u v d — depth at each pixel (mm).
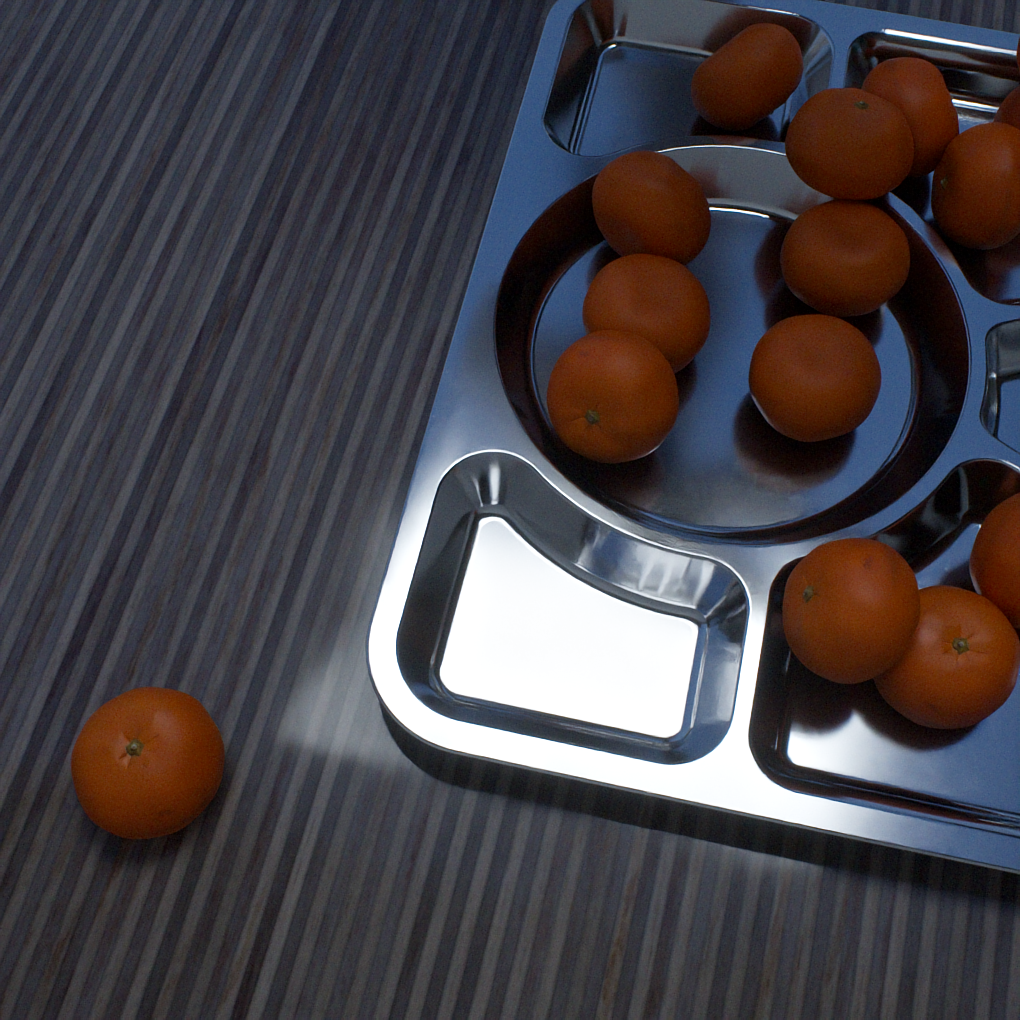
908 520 492
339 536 514
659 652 491
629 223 531
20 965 443
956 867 456
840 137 520
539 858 459
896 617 435
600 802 467
